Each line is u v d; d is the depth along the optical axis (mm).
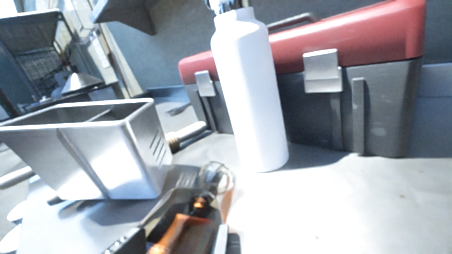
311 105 277
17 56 3167
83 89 1331
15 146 240
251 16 227
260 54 227
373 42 202
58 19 2076
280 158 276
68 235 265
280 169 278
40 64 3552
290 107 301
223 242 98
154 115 292
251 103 243
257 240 189
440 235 156
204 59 380
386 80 208
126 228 249
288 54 266
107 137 223
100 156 243
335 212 195
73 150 236
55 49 3449
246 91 239
